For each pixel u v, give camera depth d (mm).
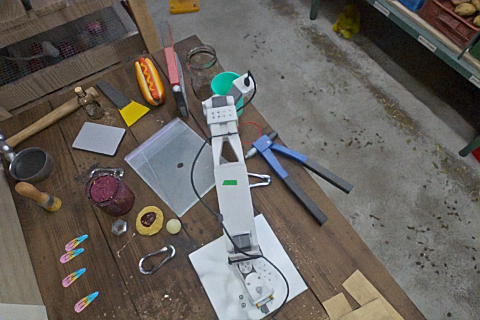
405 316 556
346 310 560
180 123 763
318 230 634
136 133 752
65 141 748
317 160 1692
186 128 756
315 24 2206
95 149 719
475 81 1412
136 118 764
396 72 1982
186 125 760
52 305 574
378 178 1634
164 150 728
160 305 572
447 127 1779
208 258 602
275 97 1900
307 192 673
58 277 597
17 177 686
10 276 534
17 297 521
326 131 1779
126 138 746
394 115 1823
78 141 731
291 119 1822
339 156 1701
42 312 549
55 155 726
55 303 575
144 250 620
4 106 873
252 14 2267
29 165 691
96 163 715
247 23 2221
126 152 728
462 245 1463
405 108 1847
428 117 1814
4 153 710
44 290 586
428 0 1485
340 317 553
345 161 1686
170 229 615
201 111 780
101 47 908
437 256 1441
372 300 567
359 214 1545
